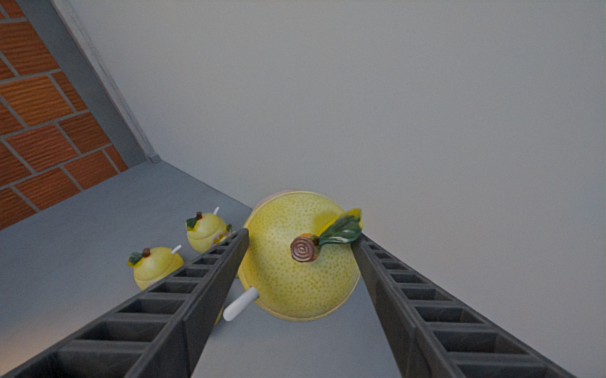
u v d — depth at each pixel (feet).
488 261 1.040
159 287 0.274
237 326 1.509
